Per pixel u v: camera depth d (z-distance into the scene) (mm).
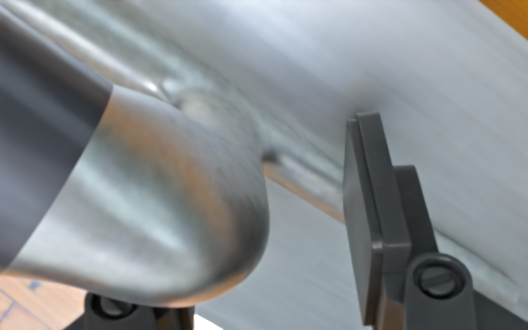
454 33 174
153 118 115
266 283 207
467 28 173
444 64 178
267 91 179
